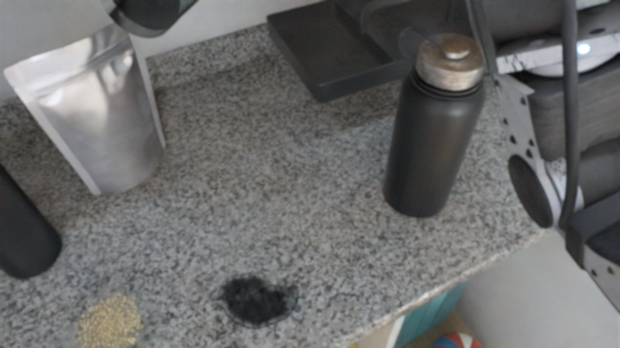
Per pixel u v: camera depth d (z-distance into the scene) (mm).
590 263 288
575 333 982
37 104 499
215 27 766
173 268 560
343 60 673
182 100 761
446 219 601
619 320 861
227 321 516
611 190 290
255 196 630
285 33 720
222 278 550
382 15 750
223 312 523
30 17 620
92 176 607
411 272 552
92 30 672
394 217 604
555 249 942
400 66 625
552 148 270
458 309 1412
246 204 621
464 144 505
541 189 293
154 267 561
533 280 1042
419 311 1150
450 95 453
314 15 730
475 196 625
